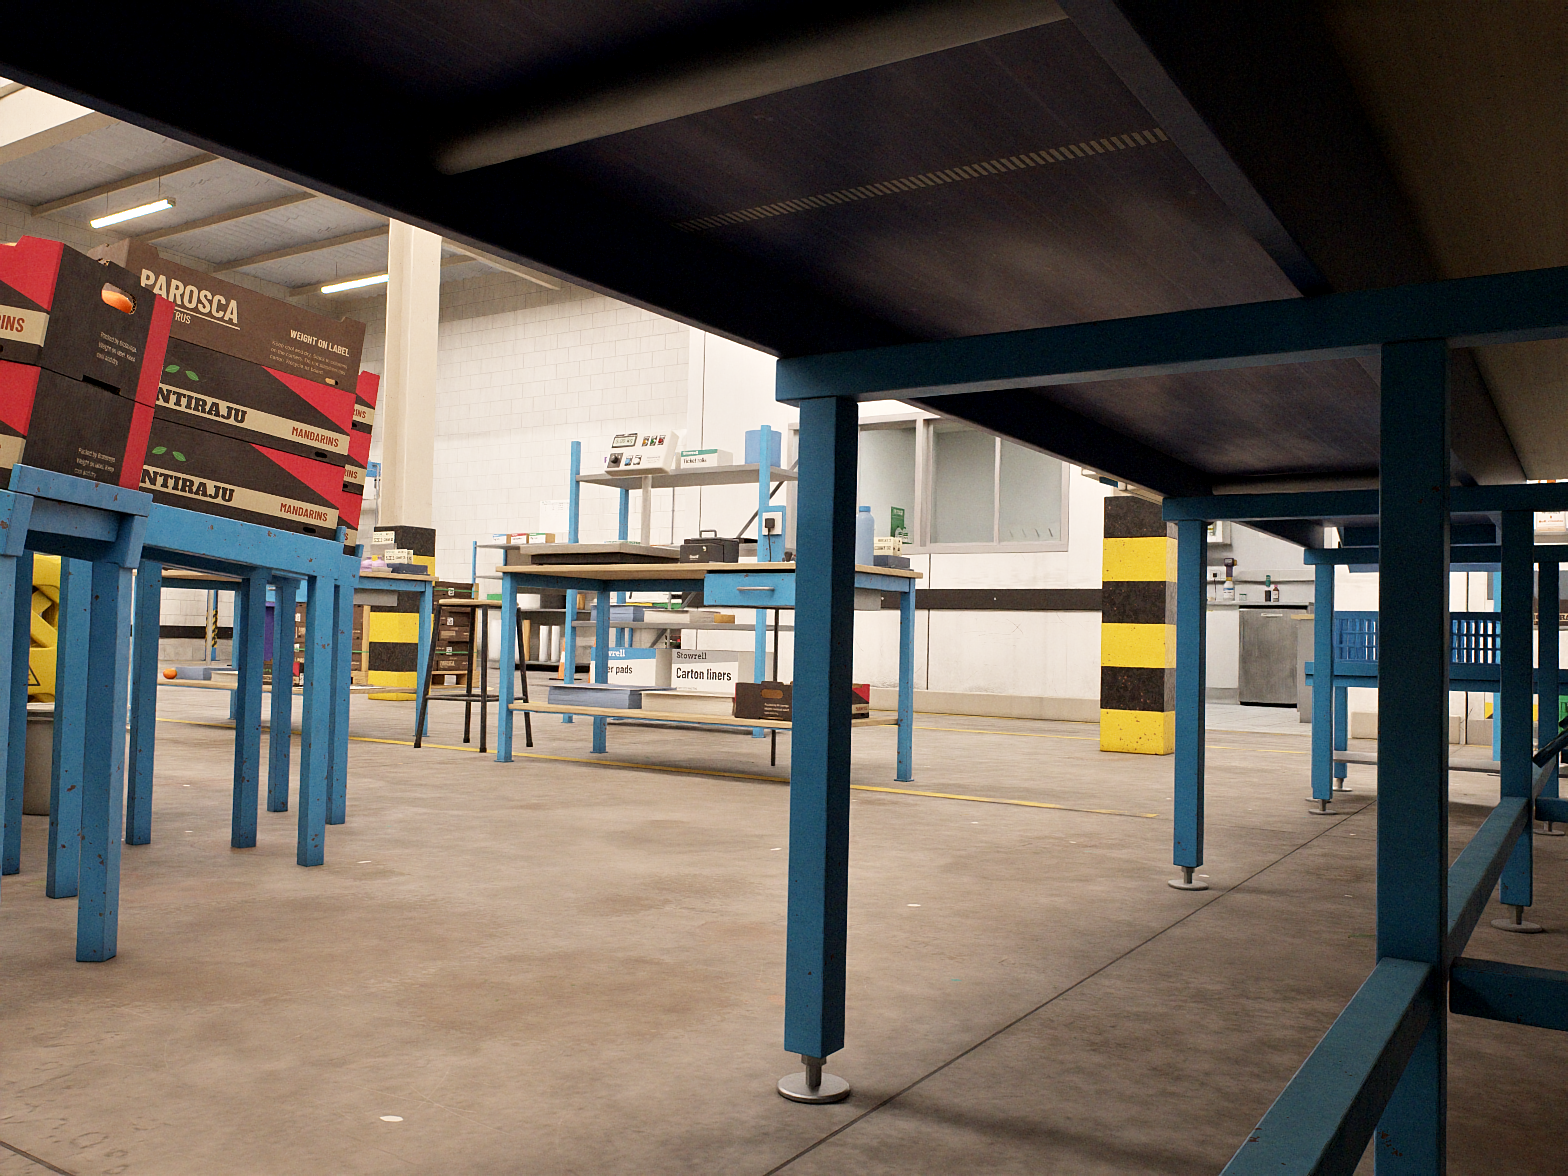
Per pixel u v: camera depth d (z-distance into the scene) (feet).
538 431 54.899
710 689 21.323
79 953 6.048
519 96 3.064
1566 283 3.334
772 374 31.489
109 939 6.103
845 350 4.981
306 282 59.300
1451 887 4.560
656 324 51.578
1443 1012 3.468
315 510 8.683
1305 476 9.152
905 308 4.931
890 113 3.110
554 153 3.423
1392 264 4.629
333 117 2.979
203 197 48.636
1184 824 8.582
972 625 28.270
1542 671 11.660
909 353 4.385
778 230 4.024
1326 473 9.090
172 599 55.516
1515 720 7.557
